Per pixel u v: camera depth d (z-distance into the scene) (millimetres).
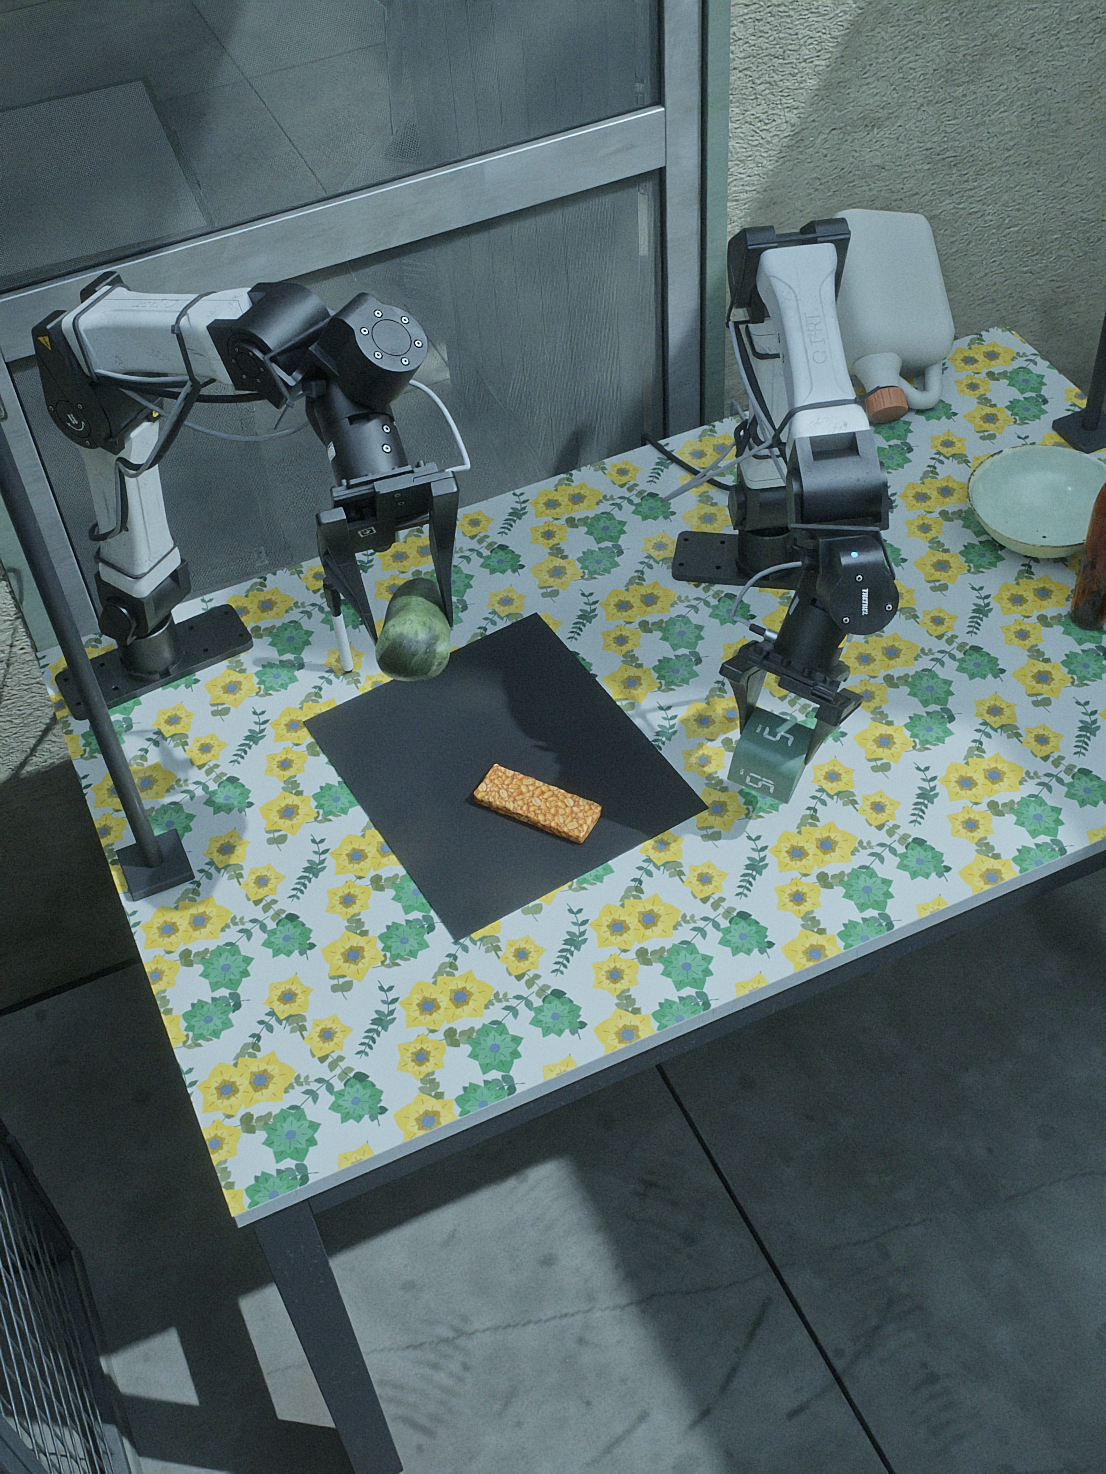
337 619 1730
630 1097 2252
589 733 1714
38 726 2079
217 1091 1468
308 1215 1462
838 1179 2160
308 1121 1445
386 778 1689
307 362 1298
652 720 1725
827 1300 2057
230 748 1729
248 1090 1468
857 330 1973
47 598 1357
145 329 1382
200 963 1557
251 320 1305
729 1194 2181
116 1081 2308
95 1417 1912
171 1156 2229
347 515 1309
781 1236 2114
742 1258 2098
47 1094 2300
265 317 1307
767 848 1611
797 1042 2294
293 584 1885
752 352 1618
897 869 1587
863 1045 2286
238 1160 1424
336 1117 1446
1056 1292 2049
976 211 2173
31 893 2266
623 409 2361
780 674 1470
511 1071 1467
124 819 1675
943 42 1973
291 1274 1518
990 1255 2084
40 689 2042
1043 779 1649
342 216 1795
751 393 1524
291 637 1830
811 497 1425
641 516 1930
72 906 2316
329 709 1754
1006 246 2237
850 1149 2187
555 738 1712
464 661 1790
